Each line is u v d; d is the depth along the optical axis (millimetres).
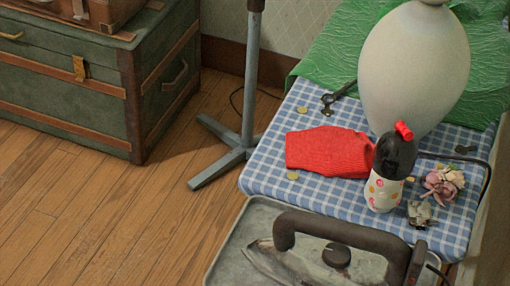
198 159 2337
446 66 987
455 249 987
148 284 1970
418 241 872
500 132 1901
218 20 2529
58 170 2284
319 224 887
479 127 1172
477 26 1393
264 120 2488
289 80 1298
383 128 1103
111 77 2063
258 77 2627
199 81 2565
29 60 2158
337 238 882
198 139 2408
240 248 1011
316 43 1329
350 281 905
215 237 2098
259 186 1066
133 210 2167
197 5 2312
